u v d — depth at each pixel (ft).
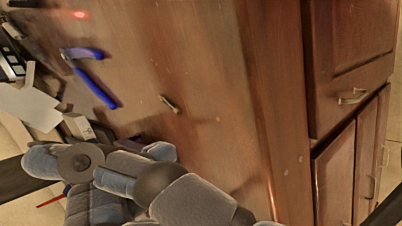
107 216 0.295
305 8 0.847
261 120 0.662
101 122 1.226
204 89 0.700
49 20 1.003
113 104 1.028
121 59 0.855
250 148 0.715
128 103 0.981
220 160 0.827
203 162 0.891
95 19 0.823
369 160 2.337
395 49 2.618
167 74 0.757
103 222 0.292
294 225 1.102
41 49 1.191
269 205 0.802
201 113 0.760
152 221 0.297
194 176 0.336
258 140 0.685
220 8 0.544
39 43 1.169
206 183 0.338
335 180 1.423
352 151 1.672
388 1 1.875
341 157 1.454
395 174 3.673
